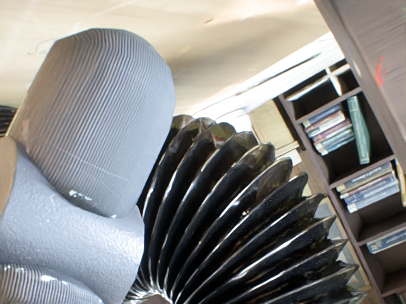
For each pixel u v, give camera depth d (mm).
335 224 2892
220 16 235
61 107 72
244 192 262
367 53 164
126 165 77
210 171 269
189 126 285
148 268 282
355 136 2432
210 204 264
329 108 2468
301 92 2443
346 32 167
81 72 73
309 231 268
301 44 397
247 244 257
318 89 2690
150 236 279
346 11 162
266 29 300
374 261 2721
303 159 2864
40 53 170
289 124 2600
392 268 2825
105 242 78
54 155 72
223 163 276
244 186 269
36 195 70
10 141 73
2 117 196
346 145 2724
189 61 287
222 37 272
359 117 2397
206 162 264
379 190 2470
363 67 172
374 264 2698
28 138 73
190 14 212
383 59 163
